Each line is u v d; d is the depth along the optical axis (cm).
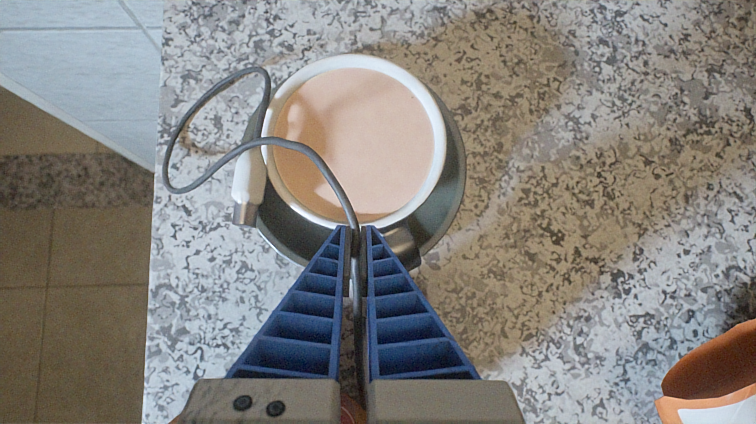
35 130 115.4
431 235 23.8
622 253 25.9
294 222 24.4
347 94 21.1
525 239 25.9
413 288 12.1
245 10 27.7
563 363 24.7
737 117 27.7
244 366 9.2
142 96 48.3
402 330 11.0
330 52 27.4
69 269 109.6
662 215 26.4
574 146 27.0
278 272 25.0
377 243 15.1
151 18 34.4
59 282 109.0
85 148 115.1
